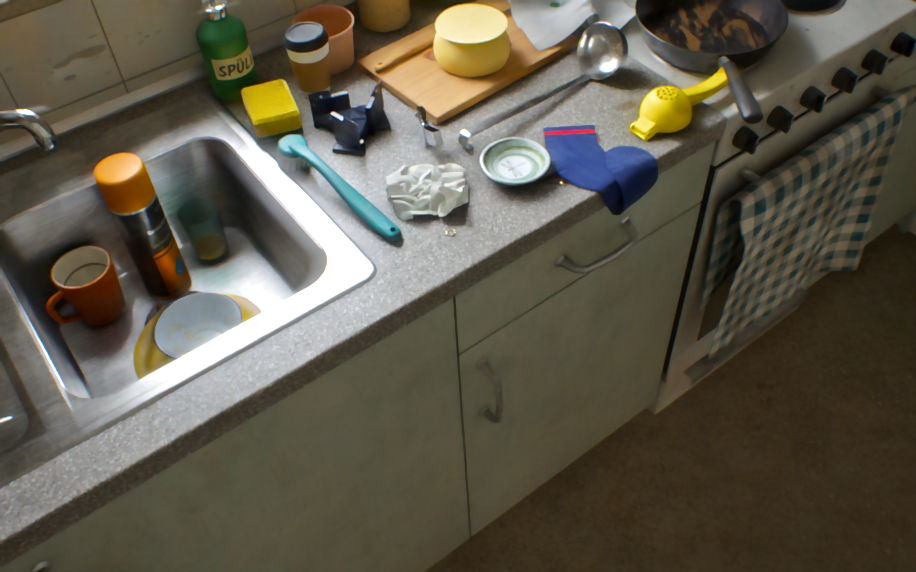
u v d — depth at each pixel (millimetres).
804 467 1825
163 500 983
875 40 1429
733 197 1349
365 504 1293
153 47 1290
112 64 1266
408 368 1142
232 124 1275
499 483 1565
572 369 1469
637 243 1341
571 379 1491
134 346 1221
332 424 1108
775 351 2030
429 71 1329
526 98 1301
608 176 1173
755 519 1750
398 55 1341
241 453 1023
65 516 881
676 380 1827
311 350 993
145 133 1269
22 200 1178
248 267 1317
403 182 1161
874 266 2199
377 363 1089
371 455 1217
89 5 1195
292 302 1040
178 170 1273
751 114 1139
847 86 1408
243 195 1295
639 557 1704
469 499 1524
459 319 1149
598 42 1339
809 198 1446
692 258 1518
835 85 1412
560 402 1520
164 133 1267
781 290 1635
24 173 1216
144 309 1267
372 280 1063
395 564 1491
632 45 1405
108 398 954
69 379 1058
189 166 1280
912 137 1852
